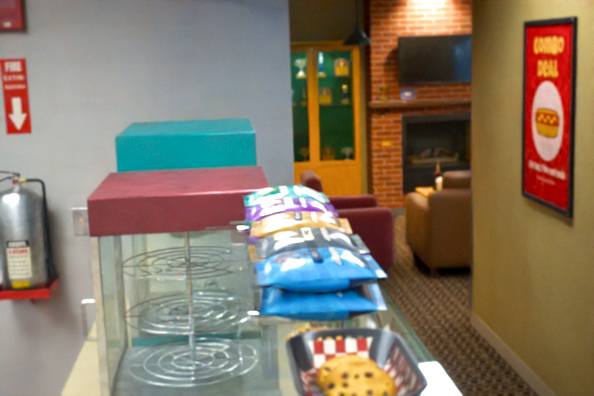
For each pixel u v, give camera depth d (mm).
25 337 3509
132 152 2595
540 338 4556
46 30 3312
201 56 3382
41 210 3305
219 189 2133
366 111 10260
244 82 3414
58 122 3375
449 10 9785
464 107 9991
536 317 4600
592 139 3802
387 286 6824
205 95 3409
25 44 3314
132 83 3375
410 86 9892
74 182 3420
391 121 9942
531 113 4500
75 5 3306
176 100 3402
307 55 9744
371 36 9755
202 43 3373
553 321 4362
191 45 3371
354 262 1273
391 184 10068
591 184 3835
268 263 1318
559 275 4254
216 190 2119
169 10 3341
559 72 4106
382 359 1085
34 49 3320
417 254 7270
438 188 8551
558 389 4339
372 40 9764
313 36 10112
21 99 3345
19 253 3250
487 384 4785
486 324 5499
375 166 10015
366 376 967
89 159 3410
